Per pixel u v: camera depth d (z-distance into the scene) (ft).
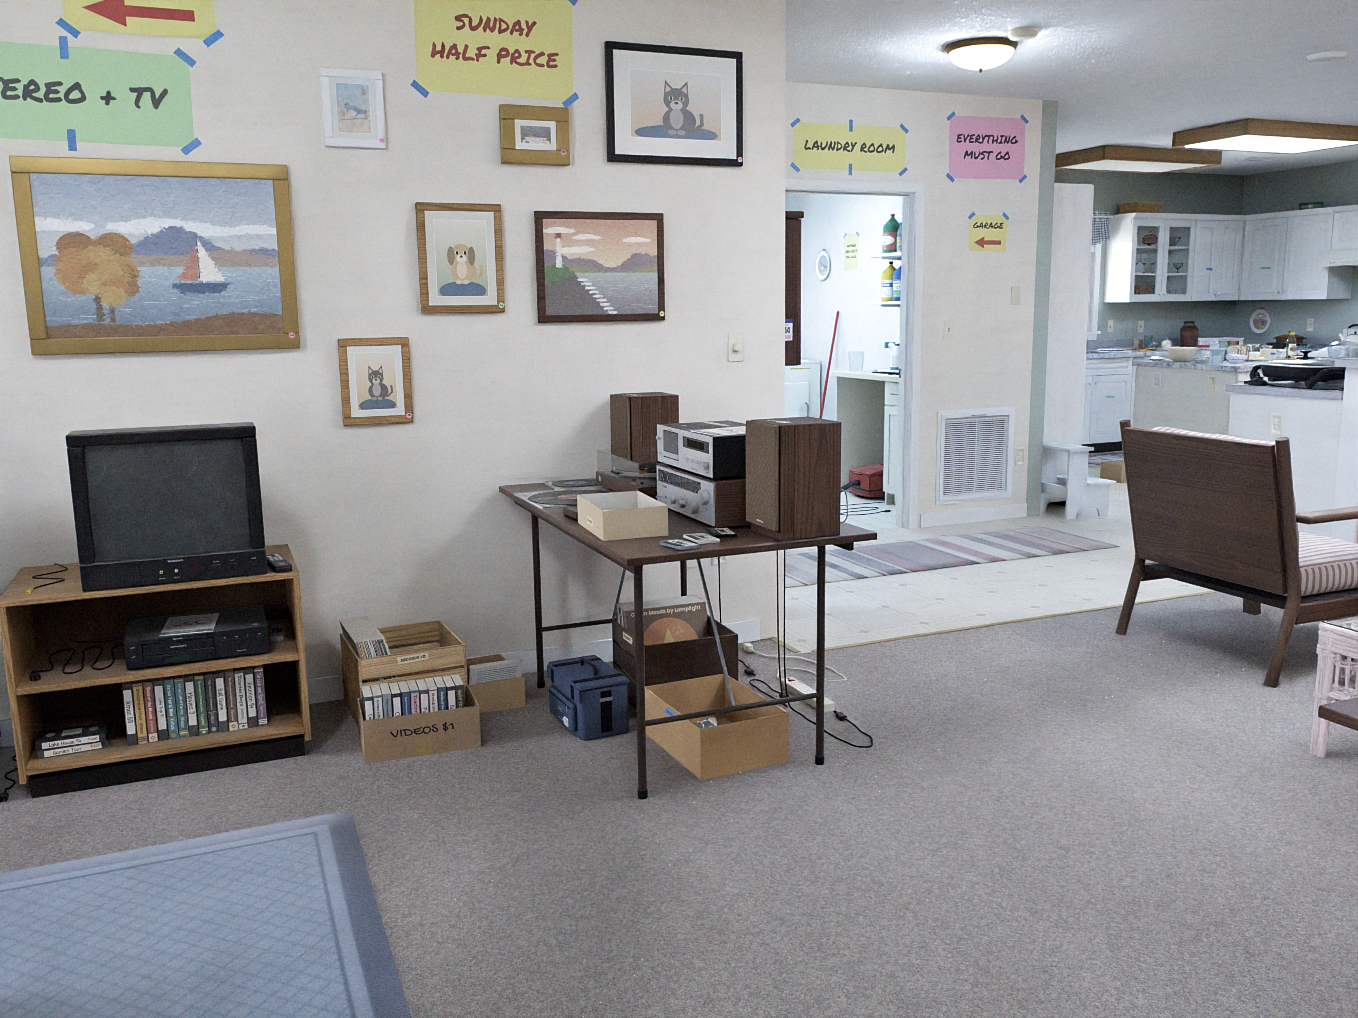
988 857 9.242
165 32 11.512
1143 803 10.193
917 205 21.687
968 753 11.385
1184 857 9.194
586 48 13.212
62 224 11.348
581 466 13.998
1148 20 16.243
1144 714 12.387
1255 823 9.772
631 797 10.477
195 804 10.466
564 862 9.264
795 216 14.969
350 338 12.622
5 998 7.491
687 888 8.820
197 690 11.221
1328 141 26.655
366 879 8.997
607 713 11.904
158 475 10.608
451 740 11.608
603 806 10.296
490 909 8.554
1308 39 17.583
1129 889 8.707
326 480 12.827
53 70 11.186
